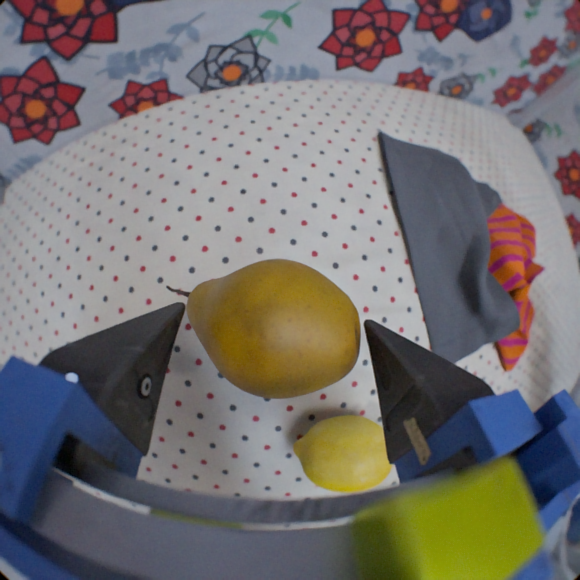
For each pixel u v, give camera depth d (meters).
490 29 0.112
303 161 0.201
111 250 0.166
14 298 0.140
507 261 0.171
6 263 0.141
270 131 0.202
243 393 0.166
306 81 0.221
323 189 0.199
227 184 0.188
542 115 0.241
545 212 0.270
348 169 0.206
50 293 0.150
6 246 0.143
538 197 0.272
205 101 0.199
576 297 0.262
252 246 0.183
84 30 0.066
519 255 0.173
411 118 0.236
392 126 0.227
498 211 0.222
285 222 0.189
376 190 0.207
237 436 0.160
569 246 0.279
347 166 0.207
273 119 0.205
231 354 0.073
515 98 0.241
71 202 0.164
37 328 0.143
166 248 0.173
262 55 0.172
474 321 0.195
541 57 0.119
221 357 0.076
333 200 0.198
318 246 0.190
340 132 0.213
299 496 0.157
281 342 0.070
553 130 0.234
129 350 0.053
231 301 0.077
